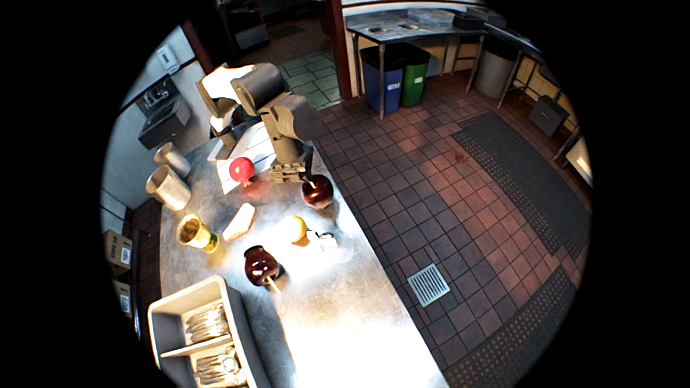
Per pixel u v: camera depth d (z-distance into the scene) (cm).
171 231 61.5
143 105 116.7
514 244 130.1
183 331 43.5
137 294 138.5
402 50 193.7
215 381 35.6
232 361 37.6
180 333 43.1
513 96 222.5
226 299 38.9
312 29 441.2
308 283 49.2
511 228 136.5
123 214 174.1
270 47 400.7
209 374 36.9
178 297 39.6
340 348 40.9
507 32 147.0
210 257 55.1
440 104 217.1
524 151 171.5
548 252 121.2
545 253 121.5
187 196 66.5
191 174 74.5
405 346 39.6
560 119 154.0
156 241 166.7
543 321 97.6
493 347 98.5
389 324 42.5
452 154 177.7
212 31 563.8
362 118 213.5
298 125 30.0
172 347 37.7
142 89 114.7
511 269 121.8
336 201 59.8
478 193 155.1
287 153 38.4
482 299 116.1
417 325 115.2
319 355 40.4
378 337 41.3
